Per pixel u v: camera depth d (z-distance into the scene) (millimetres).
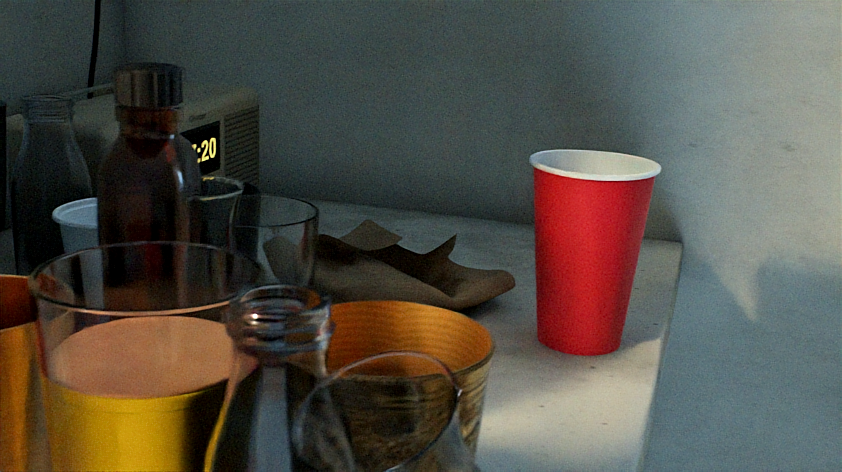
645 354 739
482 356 436
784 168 988
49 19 1019
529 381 684
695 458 1085
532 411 640
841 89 957
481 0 1030
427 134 1080
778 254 1009
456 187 1085
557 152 759
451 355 457
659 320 808
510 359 719
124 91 479
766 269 1016
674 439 1086
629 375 701
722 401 1061
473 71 1050
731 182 1005
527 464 575
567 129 1037
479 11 1033
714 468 1082
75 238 700
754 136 989
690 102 997
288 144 1127
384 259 821
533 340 755
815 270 1003
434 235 1011
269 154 1136
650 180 703
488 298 796
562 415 637
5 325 494
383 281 752
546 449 593
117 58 1140
